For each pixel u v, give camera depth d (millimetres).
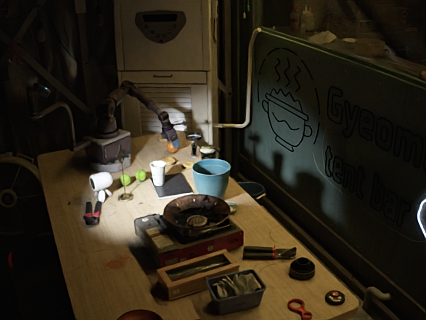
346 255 2860
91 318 1591
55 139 4952
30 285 2300
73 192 2421
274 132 3395
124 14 2921
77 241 2021
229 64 3768
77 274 1814
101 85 4120
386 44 4291
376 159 2436
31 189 3205
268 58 3290
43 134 4879
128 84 2800
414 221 2237
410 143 2178
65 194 2403
